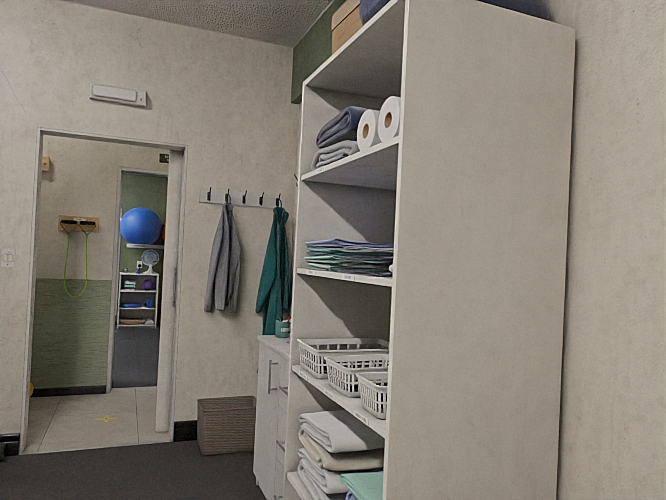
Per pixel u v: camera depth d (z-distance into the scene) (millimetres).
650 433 1197
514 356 1346
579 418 1382
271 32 3605
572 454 1398
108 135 3385
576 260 1417
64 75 3284
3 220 3164
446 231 1264
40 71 3233
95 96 3312
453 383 1275
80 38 3317
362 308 2043
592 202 1378
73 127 3305
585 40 1425
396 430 1215
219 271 3534
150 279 8839
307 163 1953
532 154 1364
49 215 4446
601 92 1368
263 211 3776
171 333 3701
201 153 3607
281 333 2891
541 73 1374
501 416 1331
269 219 3793
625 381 1262
